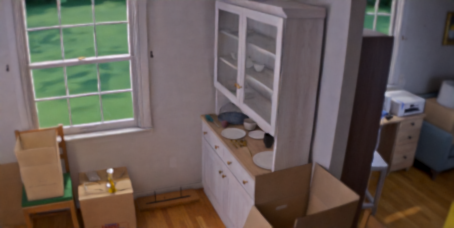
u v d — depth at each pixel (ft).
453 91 12.653
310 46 7.552
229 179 10.027
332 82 7.633
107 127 11.179
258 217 7.824
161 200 11.948
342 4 6.974
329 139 7.965
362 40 7.272
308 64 7.694
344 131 7.853
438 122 13.190
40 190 9.220
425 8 13.650
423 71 14.845
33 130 10.039
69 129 10.780
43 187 9.223
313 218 6.671
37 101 10.164
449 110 12.631
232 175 9.719
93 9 9.914
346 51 7.106
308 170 8.410
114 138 11.145
